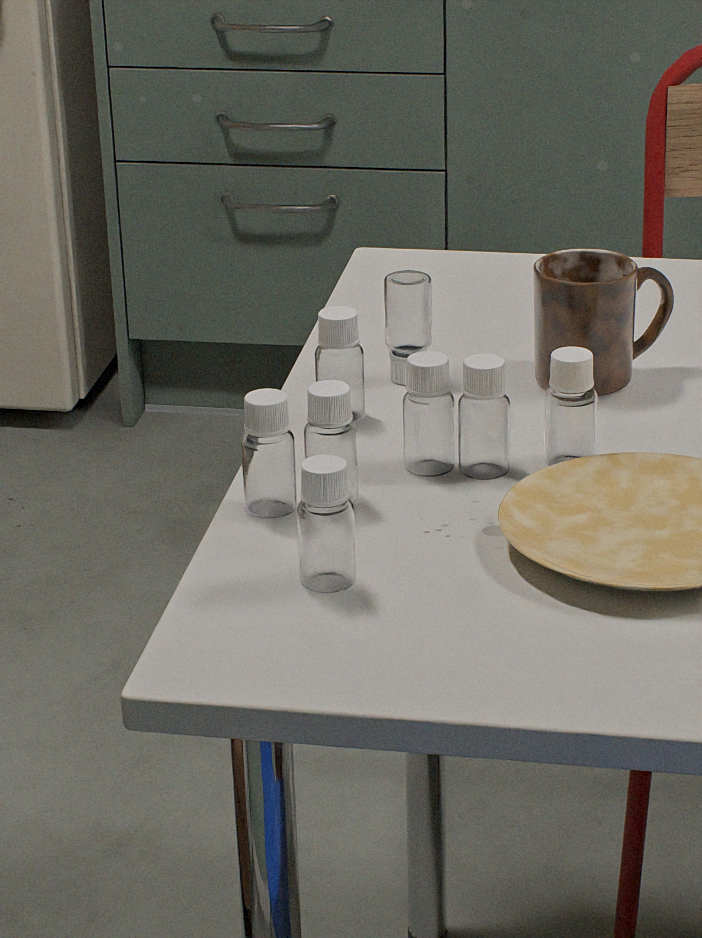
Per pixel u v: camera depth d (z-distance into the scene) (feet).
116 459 10.895
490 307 6.080
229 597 4.599
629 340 5.476
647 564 4.639
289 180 10.499
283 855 4.569
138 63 10.383
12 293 10.861
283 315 10.814
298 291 10.743
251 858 4.569
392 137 10.310
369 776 8.259
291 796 4.535
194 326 10.930
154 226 10.734
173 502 10.436
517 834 7.891
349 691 4.242
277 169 10.486
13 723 8.671
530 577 4.643
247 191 10.564
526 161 10.240
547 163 10.226
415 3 10.012
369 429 5.356
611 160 10.163
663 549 4.698
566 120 10.119
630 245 10.325
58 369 10.999
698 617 4.467
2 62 10.340
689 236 10.253
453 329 5.938
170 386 11.342
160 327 10.967
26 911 7.557
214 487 10.573
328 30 10.142
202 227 10.689
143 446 11.027
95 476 10.723
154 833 7.959
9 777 8.320
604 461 5.016
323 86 10.264
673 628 4.429
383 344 5.854
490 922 7.430
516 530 4.731
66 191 10.810
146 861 7.804
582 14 9.892
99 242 11.402
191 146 10.516
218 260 10.750
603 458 5.023
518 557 4.727
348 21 10.106
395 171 10.382
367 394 5.552
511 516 4.783
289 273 10.710
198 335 10.947
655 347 5.783
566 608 4.516
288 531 4.869
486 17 9.979
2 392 11.116
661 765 4.089
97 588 9.674
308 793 8.167
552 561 4.620
